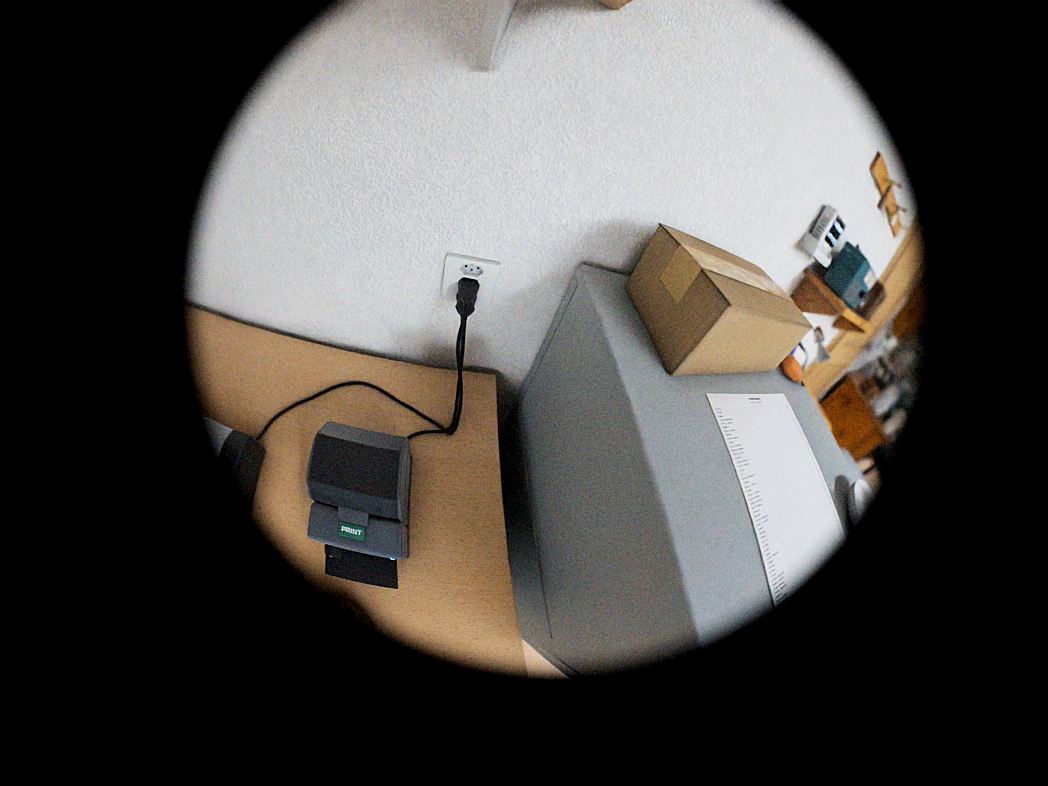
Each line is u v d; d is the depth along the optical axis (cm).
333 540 17.7
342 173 28.8
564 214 39.3
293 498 23.1
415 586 22.5
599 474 27.2
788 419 30.7
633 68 26.5
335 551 17.2
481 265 41.3
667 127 32.1
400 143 28.6
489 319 50.1
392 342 50.3
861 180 38.2
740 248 47.7
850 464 52.3
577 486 30.8
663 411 25.8
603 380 30.6
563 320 45.0
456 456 41.4
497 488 39.6
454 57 23.1
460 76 24.9
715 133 32.8
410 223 36.1
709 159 35.6
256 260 32.0
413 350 52.5
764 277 39.5
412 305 45.4
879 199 42.1
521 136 31.3
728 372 33.7
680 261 30.9
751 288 30.7
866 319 61.4
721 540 15.8
